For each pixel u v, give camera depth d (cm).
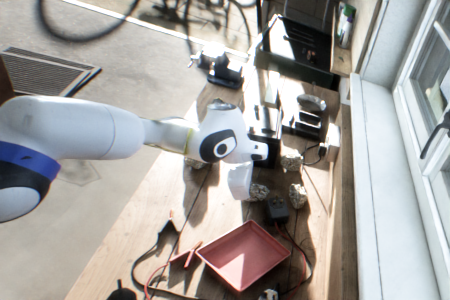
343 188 103.9
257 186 106.2
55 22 254.3
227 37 353.6
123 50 265.1
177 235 89.7
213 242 89.8
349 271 82.6
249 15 418.4
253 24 404.4
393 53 130.4
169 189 98.6
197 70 288.5
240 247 94.2
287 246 102.0
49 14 257.9
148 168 197.9
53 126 49.9
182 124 81.7
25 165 46.8
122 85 237.3
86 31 262.3
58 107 51.0
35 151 48.0
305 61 195.8
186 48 305.4
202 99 134.2
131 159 197.3
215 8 391.2
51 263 143.6
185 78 273.5
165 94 249.7
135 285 76.9
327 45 228.5
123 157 62.2
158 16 324.1
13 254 140.1
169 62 279.6
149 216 90.1
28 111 48.2
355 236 91.8
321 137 150.8
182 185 101.5
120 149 59.8
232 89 147.8
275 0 311.3
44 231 151.1
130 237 84.1
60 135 50.9
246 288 87.4
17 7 248.2
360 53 137.6
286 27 220.1
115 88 232.3
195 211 97.1
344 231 91.3
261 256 94.9
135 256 81.4
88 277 74.1
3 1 246.3
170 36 308.1
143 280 78.4
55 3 270.6
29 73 207.3
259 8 274.9
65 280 141.4
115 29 280.1
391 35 125.3
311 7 321.7
